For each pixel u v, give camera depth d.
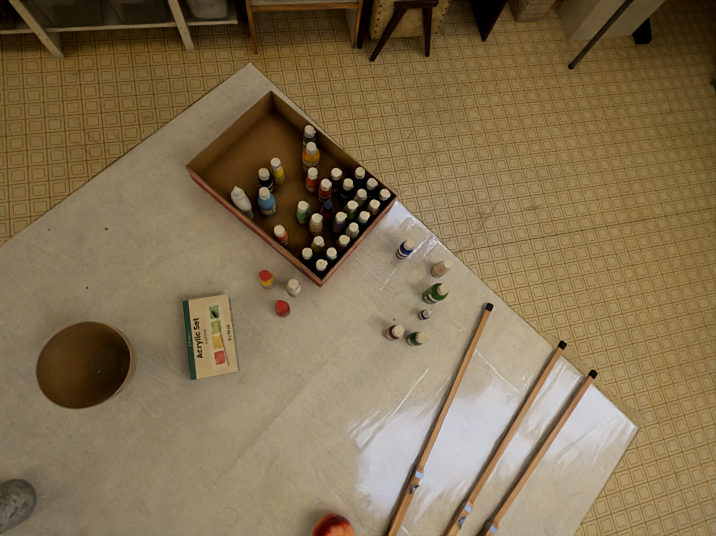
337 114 2.008
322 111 1.998
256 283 1.030
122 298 0.971
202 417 0.942
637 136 2.283
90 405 0.828
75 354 0.894
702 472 1.900
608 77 2.345
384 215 1.127
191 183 1.060
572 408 1.071
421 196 1.982
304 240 1.070
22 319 0.927
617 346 1.973
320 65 2.054
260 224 1.060
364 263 1.087
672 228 2.181
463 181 2.039
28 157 1.725
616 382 1.931
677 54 2.474
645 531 1.795
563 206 2.101
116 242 0.997
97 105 1.823
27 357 0.912
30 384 0.901
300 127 1.115
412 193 1.978
